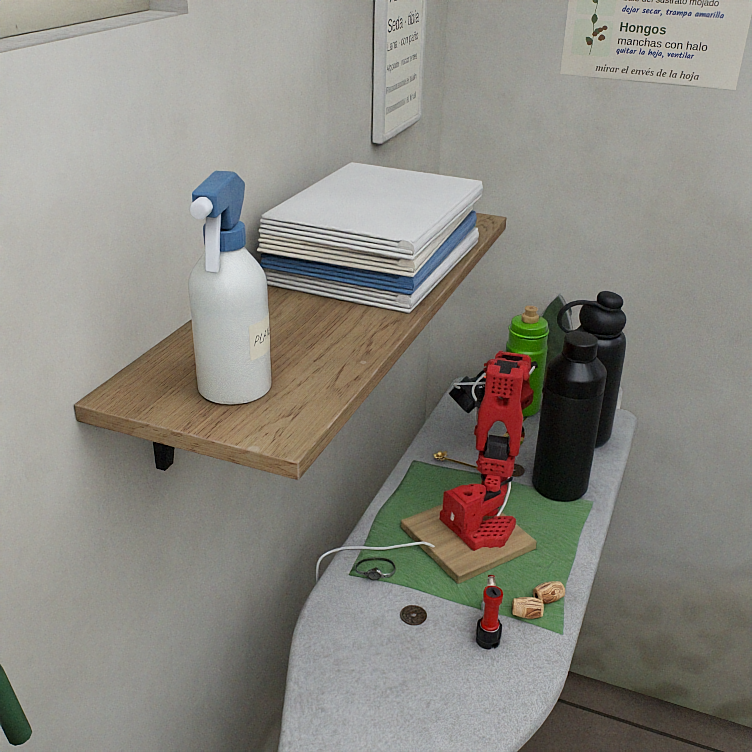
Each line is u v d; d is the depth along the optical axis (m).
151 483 0.998
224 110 0.984
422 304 1.050
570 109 1.615
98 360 0.863
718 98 1.514
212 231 0.759
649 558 1.986
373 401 1.673
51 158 0.748
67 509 0.864
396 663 1.109
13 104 0.697
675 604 2.015
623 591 2.055
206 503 1.131
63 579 0.881
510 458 1.301
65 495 0.857
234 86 0.994
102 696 0.992
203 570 1.160
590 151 1.635
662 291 1.702
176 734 1.182
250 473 1.234
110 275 0.854
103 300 0.852
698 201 1.602
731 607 1.962
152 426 0.810
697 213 1.612
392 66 1.382
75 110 0.763
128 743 1.067
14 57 0.688
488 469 1.306
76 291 0.812
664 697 2.150
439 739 1.013
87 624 0.936
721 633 2.003
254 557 1.304
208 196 0.730
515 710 1.050
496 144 1.697
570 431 1.337
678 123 1.556
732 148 1.541
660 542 1.957
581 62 1.571
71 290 0.805
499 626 1.130
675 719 2.106
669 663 2.098
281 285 1.081
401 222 1.041
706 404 1.771
